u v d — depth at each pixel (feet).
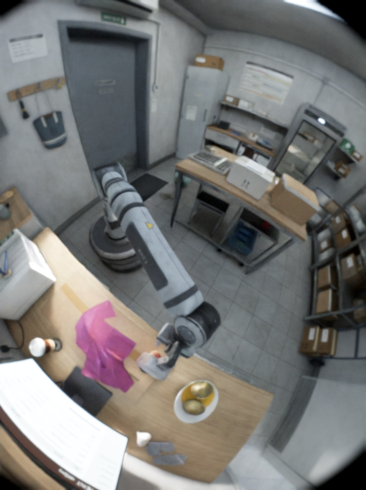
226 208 4.885
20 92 1.376
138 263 4.402
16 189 2.709
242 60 3.631
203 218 6.519
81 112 3.572
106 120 4.627
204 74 4.350
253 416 1.191
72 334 1.751
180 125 7.469
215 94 5.142
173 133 7.933
